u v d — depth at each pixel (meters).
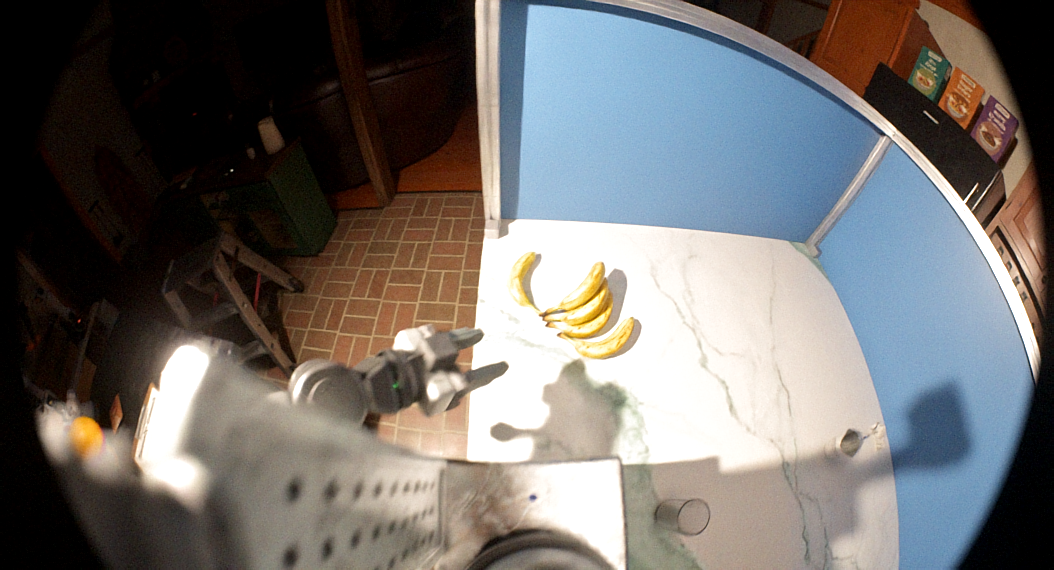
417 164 2.424
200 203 1.208
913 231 0.414
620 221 0.853
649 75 0.507
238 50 2.585
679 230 0.867
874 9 0.421
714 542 0.371
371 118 1.605
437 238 1.915
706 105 0.545
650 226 0.866
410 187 2.226
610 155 0.675
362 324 1.514
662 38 0.438
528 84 0.536
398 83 1.625
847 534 0.291
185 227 1.272
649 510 0.427
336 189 2.084
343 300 1.592
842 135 0.516
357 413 0.226
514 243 0.790
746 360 0.614
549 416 0.537
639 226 0.862
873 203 0.571
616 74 0.512
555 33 0.448
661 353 0.624
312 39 3.611
